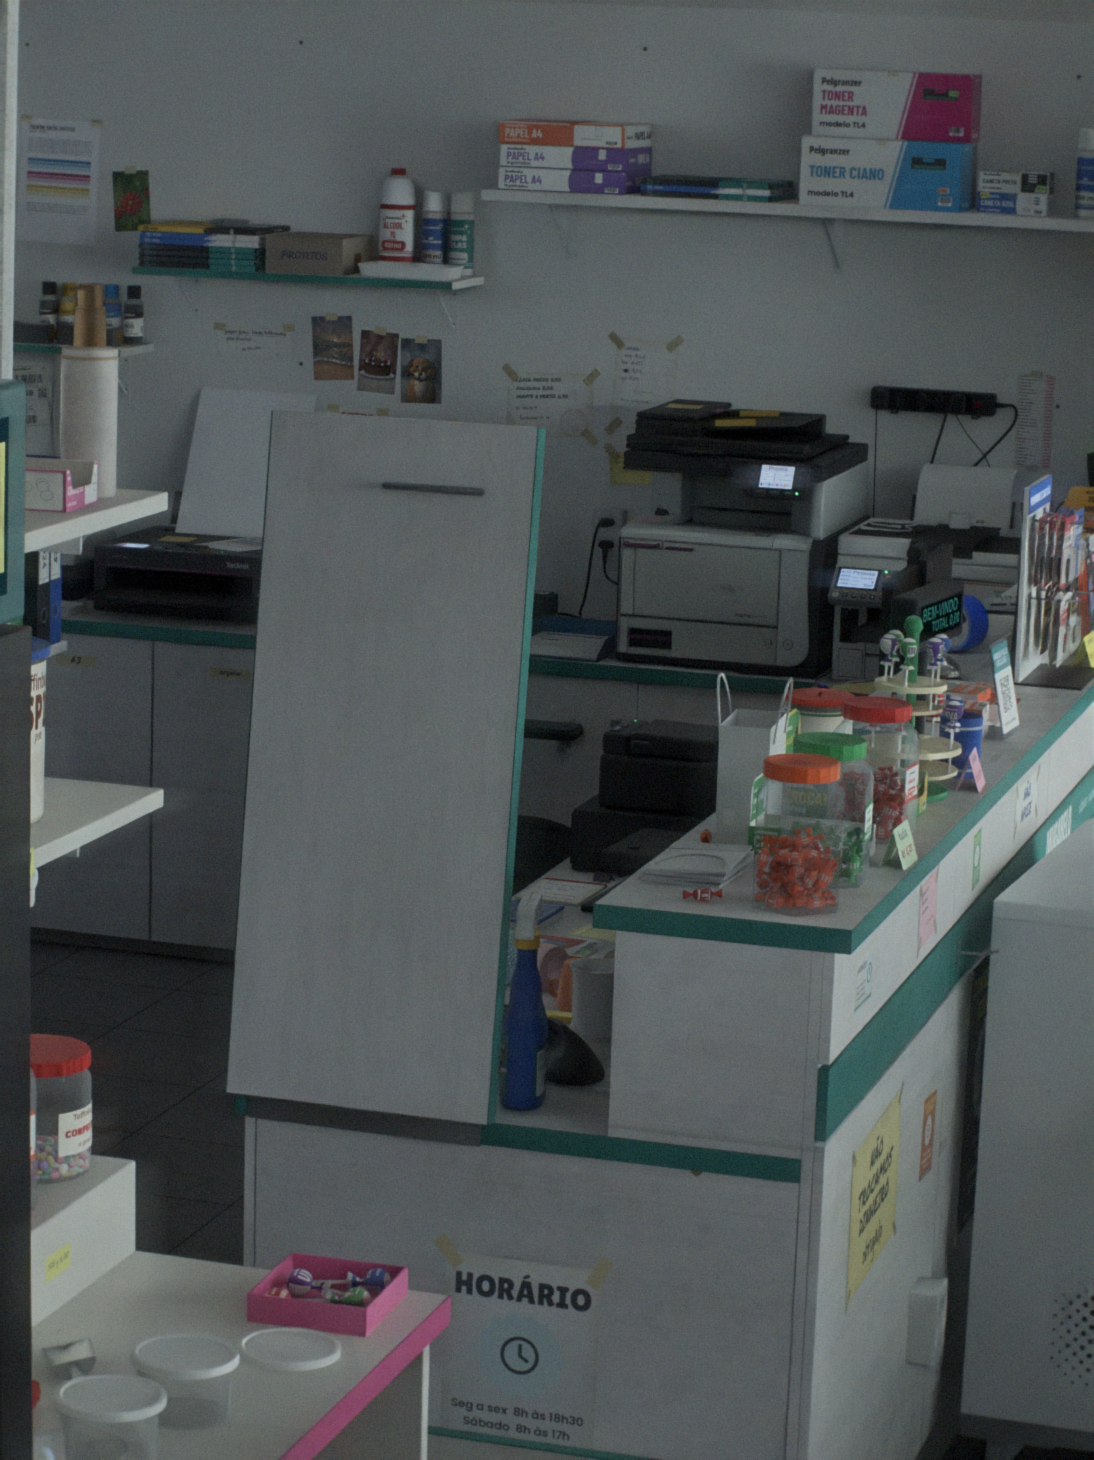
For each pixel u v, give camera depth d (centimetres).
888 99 817.7
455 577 472.8
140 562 853.5
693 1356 474.9
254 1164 489.3
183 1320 367.3
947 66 825.5
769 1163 467.0
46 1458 330.5
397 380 877.9
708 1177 470.0
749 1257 470.2
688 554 804.1
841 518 815.8
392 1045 477.4
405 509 474.4
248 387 889.6
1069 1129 542.8
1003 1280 550.4
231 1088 484.2
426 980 475.7
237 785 843.9
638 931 467.0
